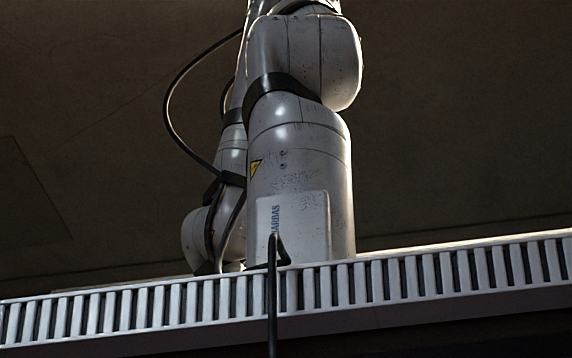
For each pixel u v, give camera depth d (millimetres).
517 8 2979
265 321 923
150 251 3703
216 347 962
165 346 947
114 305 955
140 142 3332
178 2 2955
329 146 1104
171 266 3761
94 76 3141
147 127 3287
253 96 1143
